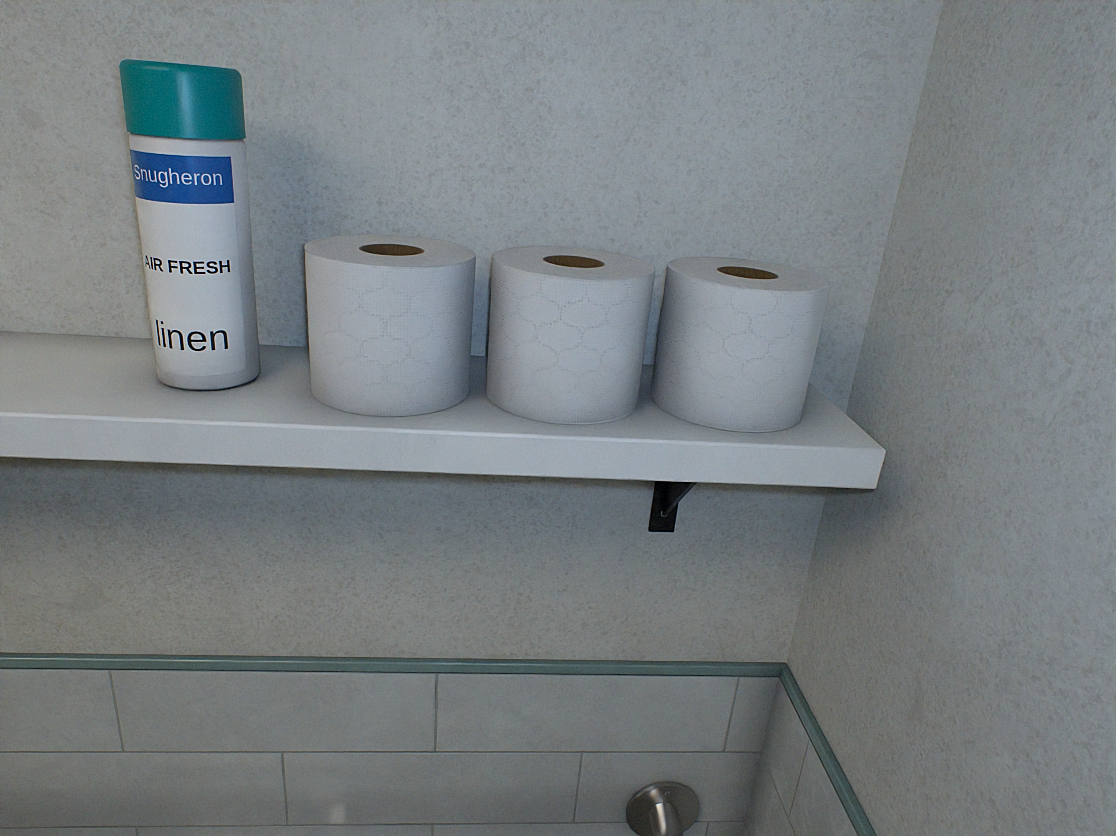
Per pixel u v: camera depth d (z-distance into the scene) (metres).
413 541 0.694
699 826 0.848
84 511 0.659
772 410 0.520
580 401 0.504
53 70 0.532
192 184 0.462
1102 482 0.398
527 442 0.490
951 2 0.548
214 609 0.705
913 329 0.578
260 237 0.584
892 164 0.600
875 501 0.622
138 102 0.445
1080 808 0.403
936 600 0.535
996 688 0.470
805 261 0.624
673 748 0.801
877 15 0.558
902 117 0.587
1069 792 0.410
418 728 0.765
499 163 0.577
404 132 0.564
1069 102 0.432
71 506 0.656
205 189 0.467
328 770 0.777
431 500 0.680
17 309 0.591
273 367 0.566
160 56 0.533
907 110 0.585
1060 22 0.442
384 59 0.545
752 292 0.487
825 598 0.701
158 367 0.513
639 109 0.570
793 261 0.623
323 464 0.485
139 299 0.595
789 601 0.752
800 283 0.513
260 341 0.615
